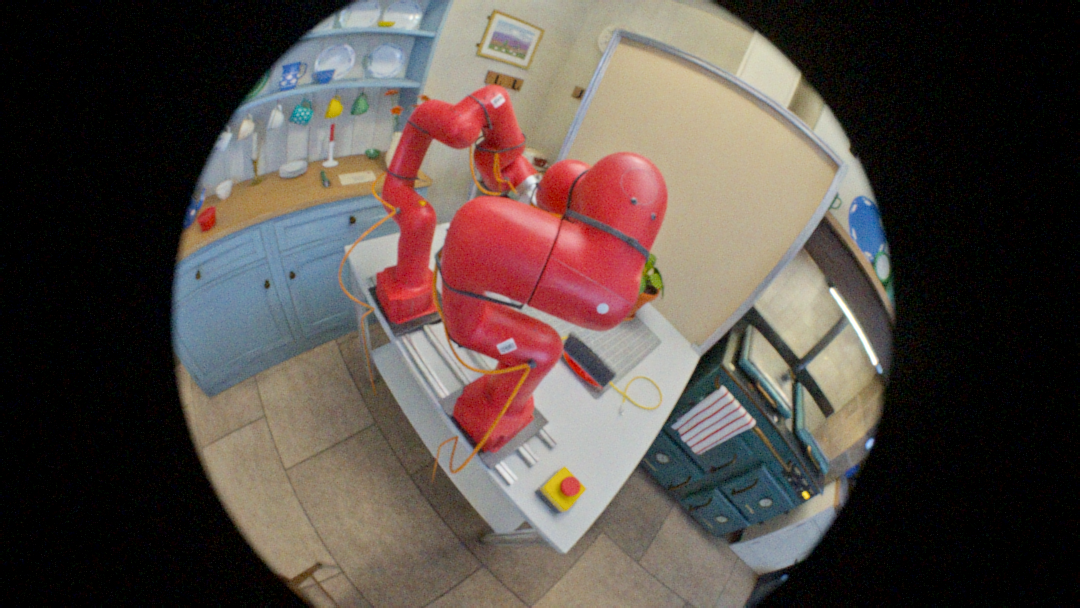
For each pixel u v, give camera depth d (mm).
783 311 1235
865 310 614
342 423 1154
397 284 636
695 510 1256
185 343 564
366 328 1064
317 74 614
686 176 884
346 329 1447
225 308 737
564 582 984
